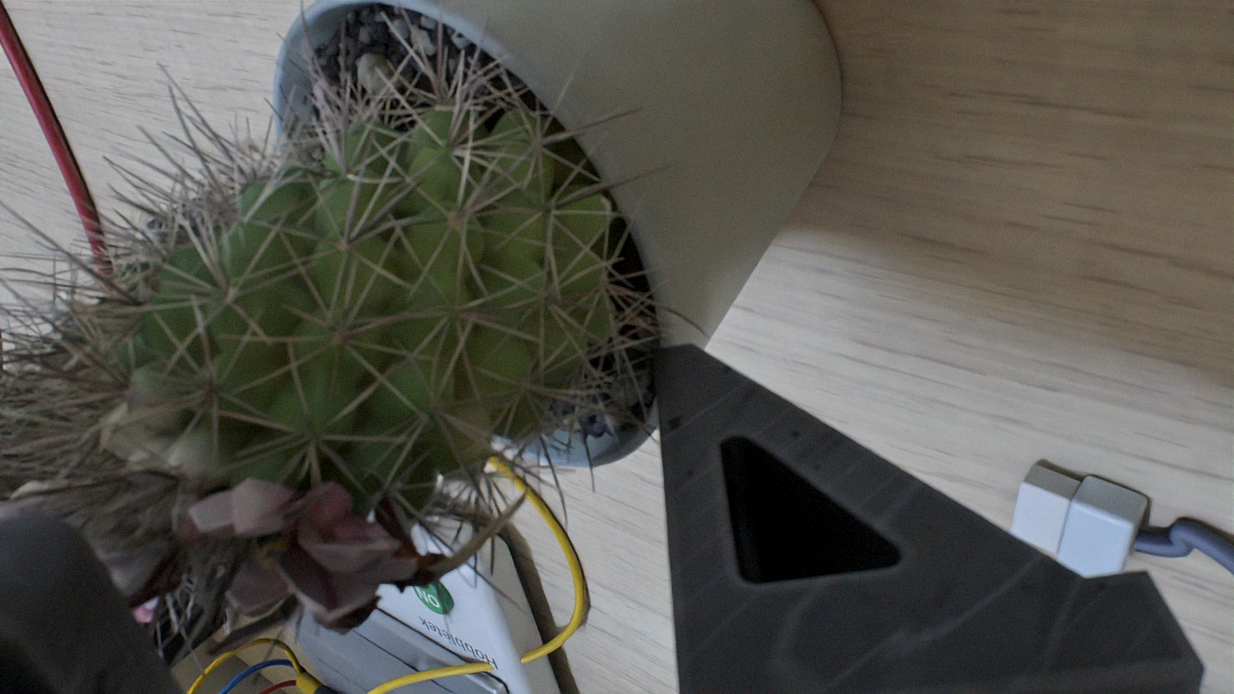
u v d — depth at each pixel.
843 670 0.066
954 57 0.136
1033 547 0.073
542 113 0.103
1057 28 0.126
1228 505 0.148
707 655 0.069
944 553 0.073
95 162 0.341
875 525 0.077
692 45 0.119
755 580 0.099
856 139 0.152
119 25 0.277
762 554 0.097
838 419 0.188
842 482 0.082
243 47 0.245
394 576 0.070
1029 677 0.064
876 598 0.071
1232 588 0.155
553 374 0.096
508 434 0.096
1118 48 0.123
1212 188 0.125
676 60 0.116
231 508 0.073
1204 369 0.138
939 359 0.165
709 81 0.118
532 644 0.310
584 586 0.289
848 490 0.081
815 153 0.144
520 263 0.090
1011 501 0.173
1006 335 0.155
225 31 0.246
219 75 0.259
